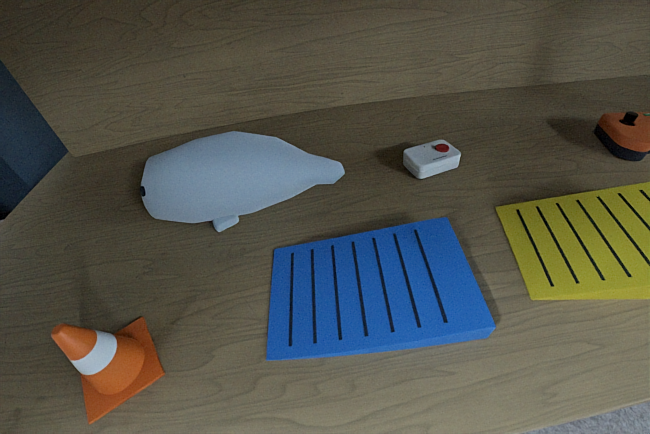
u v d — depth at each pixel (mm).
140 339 255
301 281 280
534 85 543
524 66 515
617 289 215
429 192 354
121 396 219
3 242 392
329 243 305
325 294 264
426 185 363
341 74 510
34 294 312
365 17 446
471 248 287
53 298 304
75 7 390
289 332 245
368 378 215
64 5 386
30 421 211
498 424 179
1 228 420
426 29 463
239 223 356
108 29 417
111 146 561
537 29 468
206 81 496
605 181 328
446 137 436
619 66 521
